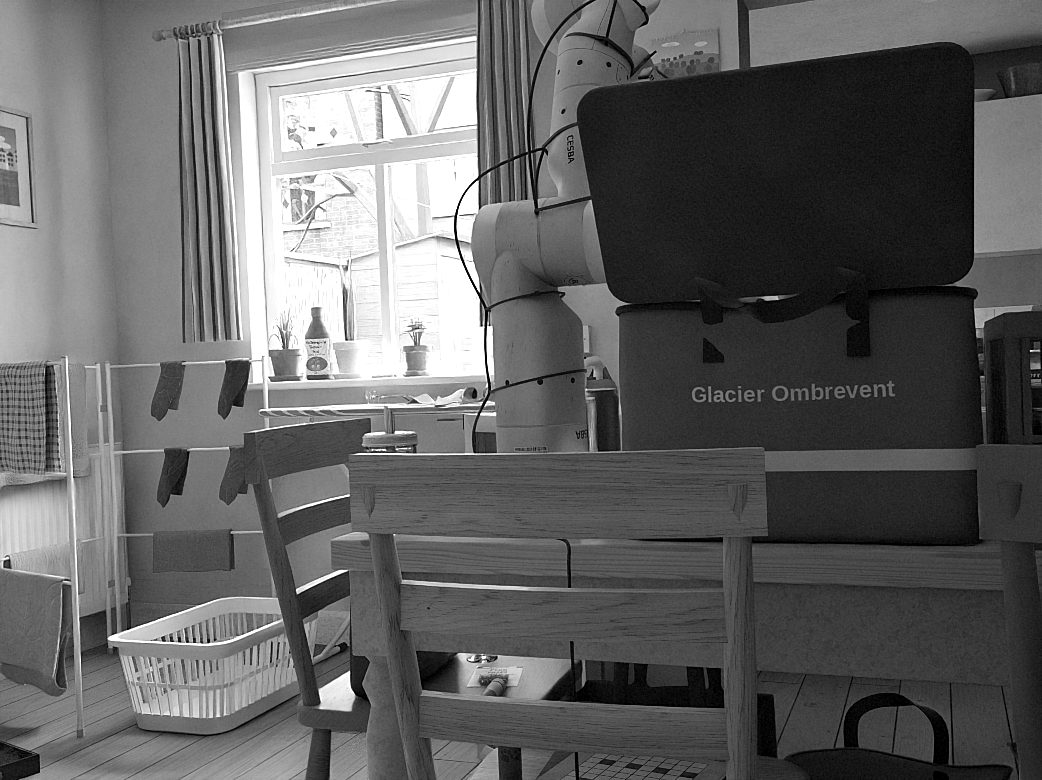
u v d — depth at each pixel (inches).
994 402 53.82
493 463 42.00
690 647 52.06
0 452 128.58
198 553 156.16
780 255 48.28
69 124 161.63
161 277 166.24
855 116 44.33
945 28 203.85
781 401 49.68
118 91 167.82
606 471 40.66
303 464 75.88
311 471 158.30
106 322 167.24
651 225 49.16
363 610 57.10
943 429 47.55
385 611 45.39
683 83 45.47
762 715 74.64
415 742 46.31
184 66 157.47
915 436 47.94
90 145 165.43
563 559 52.46
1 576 129.70
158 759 112.94
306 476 158.62
